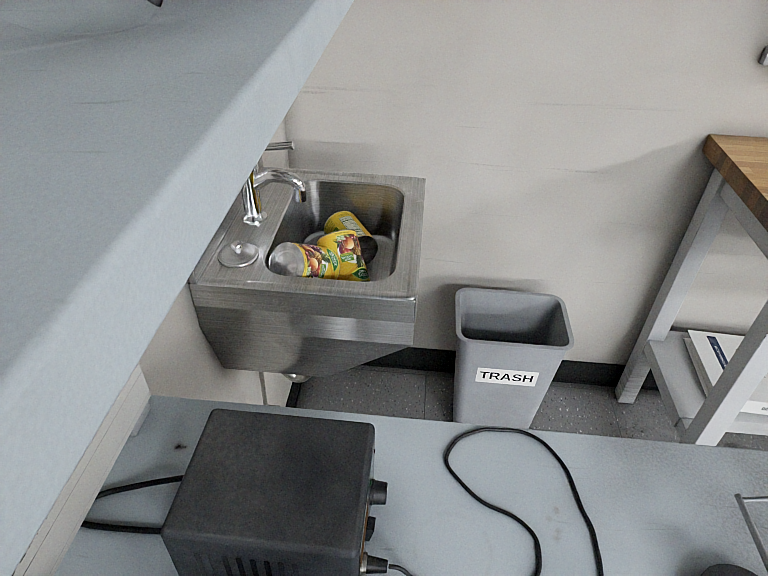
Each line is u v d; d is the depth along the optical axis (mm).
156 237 112
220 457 469
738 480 583
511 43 1208
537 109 1294
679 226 1457
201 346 937
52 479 85
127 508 541
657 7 1138
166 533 418
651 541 530
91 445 455
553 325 1532
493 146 1362
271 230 977
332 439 487
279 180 942
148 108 150
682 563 514
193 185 129
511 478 578
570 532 534
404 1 1174
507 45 1211
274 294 856
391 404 1776
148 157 128
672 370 1517
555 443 613
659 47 1186
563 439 618
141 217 109
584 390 1842
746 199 1121
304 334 909
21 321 84
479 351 1403
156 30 209
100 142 133
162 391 801
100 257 98
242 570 440
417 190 1101
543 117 1305
